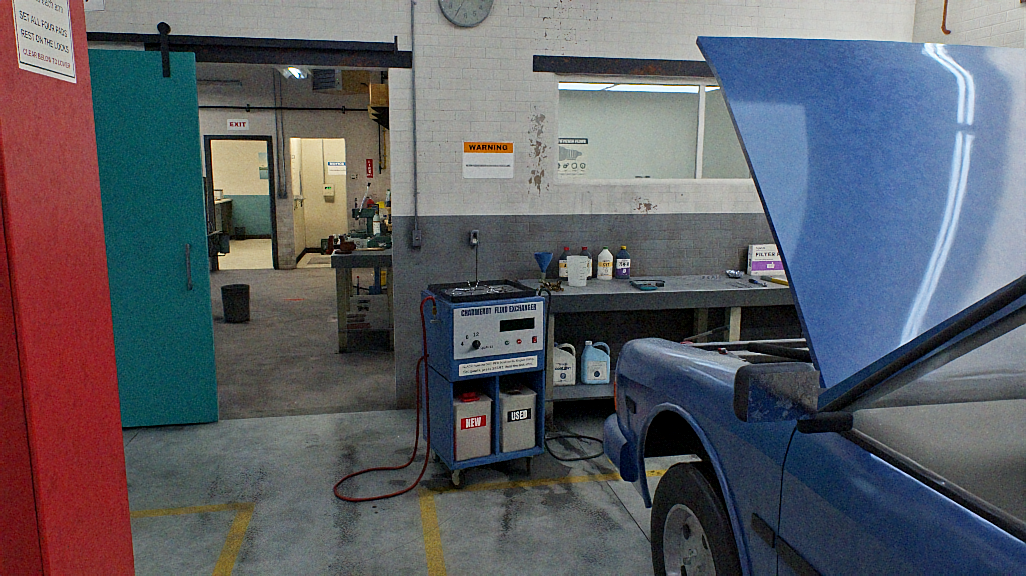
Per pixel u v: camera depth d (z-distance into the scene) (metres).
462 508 3.510
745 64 2.263
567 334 5.062
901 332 1.818
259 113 11.056
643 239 5.052
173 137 4.317
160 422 4.575
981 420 1.511
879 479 1.338
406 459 4.091
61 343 1.137
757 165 2.040
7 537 1.059
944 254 1.940
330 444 4.306
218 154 15.738
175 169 4.348
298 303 8.675
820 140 2.101
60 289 1.139
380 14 4.483
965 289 1.901
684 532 2.319
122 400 4.509
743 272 5.050
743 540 1.810
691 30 4.871
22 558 1.068
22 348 1.021
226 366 5.958
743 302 4.593
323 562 3.028
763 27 4.963
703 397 2.028
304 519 3.394
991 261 1.952
